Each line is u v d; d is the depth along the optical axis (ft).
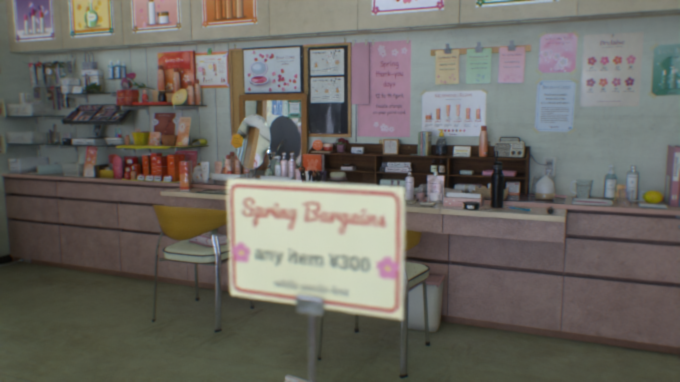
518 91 11.033
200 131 14.025
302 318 11.267
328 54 12.408
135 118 14.772
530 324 10.353
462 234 9.908
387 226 2.320
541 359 9.356
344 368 9.053
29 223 15.198
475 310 10.722
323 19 11.713
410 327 10.660
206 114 13.891
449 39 11.421
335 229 2.414
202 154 14.089
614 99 10.378
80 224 14.465
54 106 15.463
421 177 11.944
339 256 2.423
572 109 10.691
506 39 10.998
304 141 12.778
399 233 2.303
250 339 10.230
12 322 11.110
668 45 9.956
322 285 2.473
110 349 9.818
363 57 12.129
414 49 11.724
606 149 10.556
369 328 10.731
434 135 11.783
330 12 11.634
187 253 10.695
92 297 12.607
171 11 13.178
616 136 10.463
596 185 10.701
